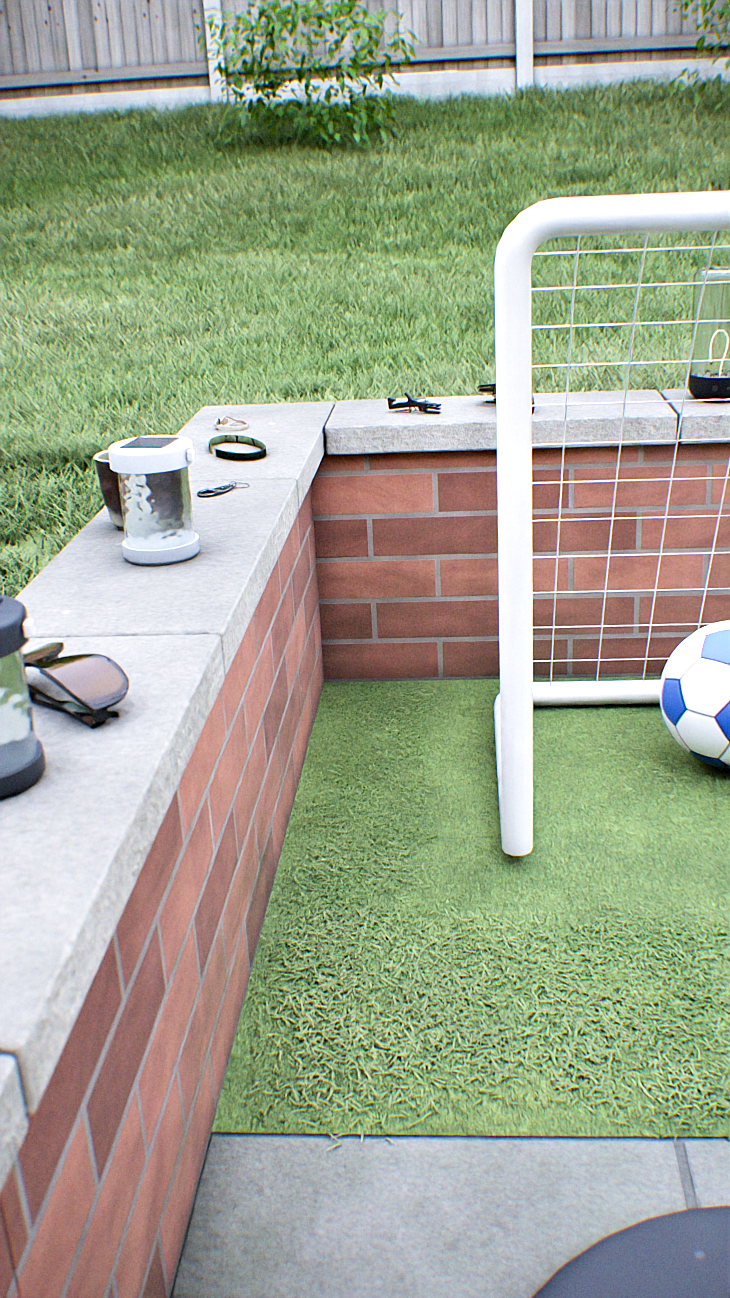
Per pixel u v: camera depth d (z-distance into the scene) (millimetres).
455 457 2106
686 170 6171
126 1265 921
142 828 896
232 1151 1201
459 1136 1208
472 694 2186
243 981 1420
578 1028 1341
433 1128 1218
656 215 1349
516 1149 1185
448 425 2068
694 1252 980
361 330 3964
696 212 1345
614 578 2161
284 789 1763
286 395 3141
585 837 1717
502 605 1527
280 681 1748
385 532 2161
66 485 2482
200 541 1488
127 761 948
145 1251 975
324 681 2269
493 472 2111
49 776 931
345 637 2235
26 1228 720
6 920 753
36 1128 742
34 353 3699
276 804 1688
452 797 1843
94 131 7666
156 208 6145
